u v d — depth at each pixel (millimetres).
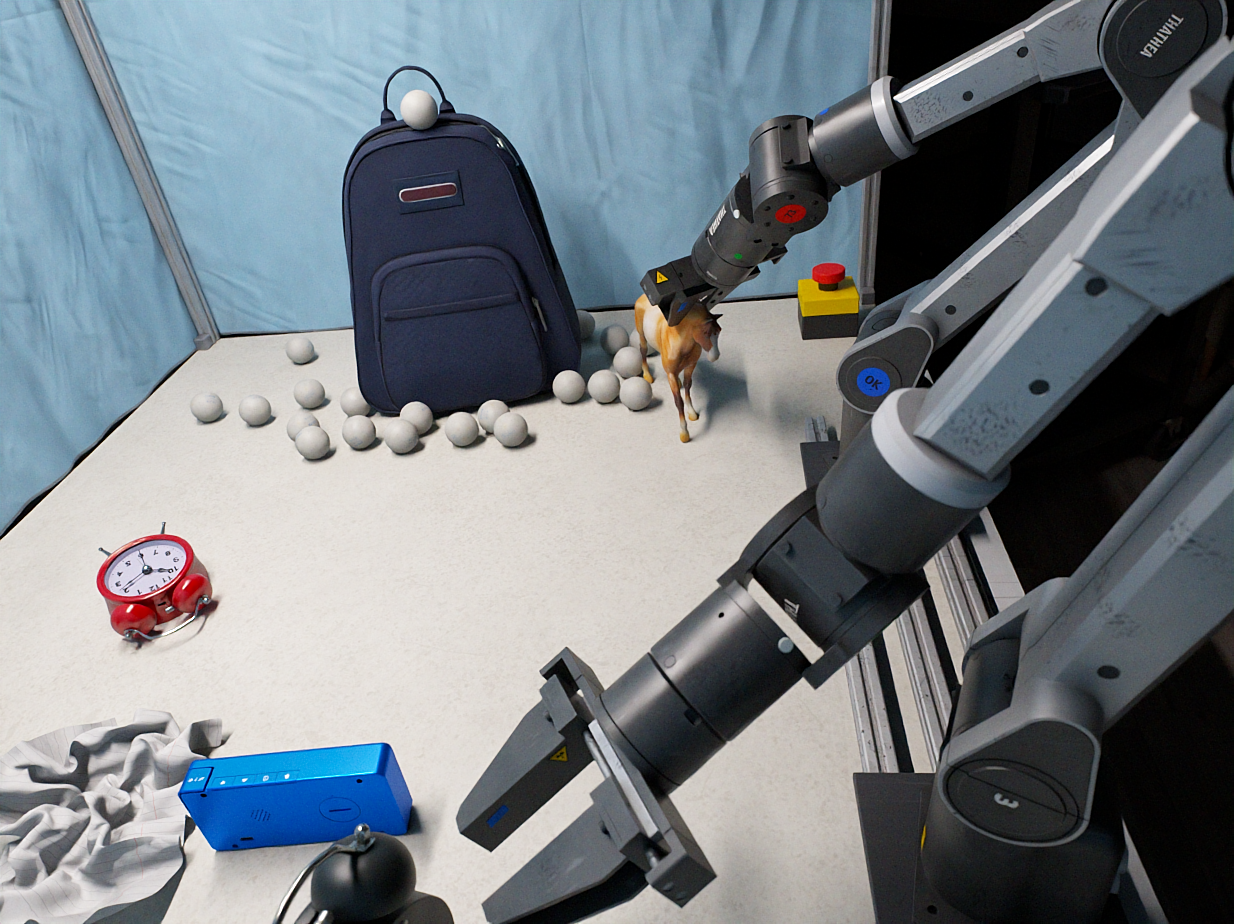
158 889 556
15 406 973
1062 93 1365
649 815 375
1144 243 258
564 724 429
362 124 1138
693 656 396
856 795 539
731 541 794
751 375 1042
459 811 443
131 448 1078
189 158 1185
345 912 396
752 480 867
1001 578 718
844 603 382
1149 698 1570
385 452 997
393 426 969
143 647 771
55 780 631
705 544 795
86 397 1089
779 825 557
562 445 963
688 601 736
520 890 389
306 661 732
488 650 717
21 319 990
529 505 878
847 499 364
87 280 1088
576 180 1150
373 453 998
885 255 3367
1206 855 1327
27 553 915
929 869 481
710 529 812
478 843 441
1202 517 299
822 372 1028
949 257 1624
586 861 378
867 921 501
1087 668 354
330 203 1200
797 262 1189
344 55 1090
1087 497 2046
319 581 818
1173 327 2650
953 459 337
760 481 864
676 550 793
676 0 1011
